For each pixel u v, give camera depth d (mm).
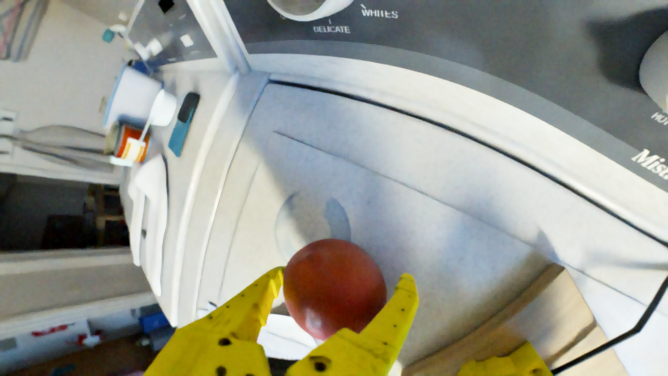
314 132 170
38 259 623
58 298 623
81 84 701
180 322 253
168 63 355
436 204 125
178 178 274
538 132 89
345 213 149
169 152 305
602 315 56
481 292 103
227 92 247
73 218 1694
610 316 52
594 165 68
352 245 99
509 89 85
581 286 69
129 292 1180
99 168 959
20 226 916
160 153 329
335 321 76
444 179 126
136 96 336
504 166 109
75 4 406
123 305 1063
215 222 213
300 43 149
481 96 102
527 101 81
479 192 115
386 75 135
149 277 303
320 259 84
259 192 185
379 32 108
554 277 72
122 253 1389
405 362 115
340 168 155
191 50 249
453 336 105
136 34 308
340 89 167
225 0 133
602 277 63
